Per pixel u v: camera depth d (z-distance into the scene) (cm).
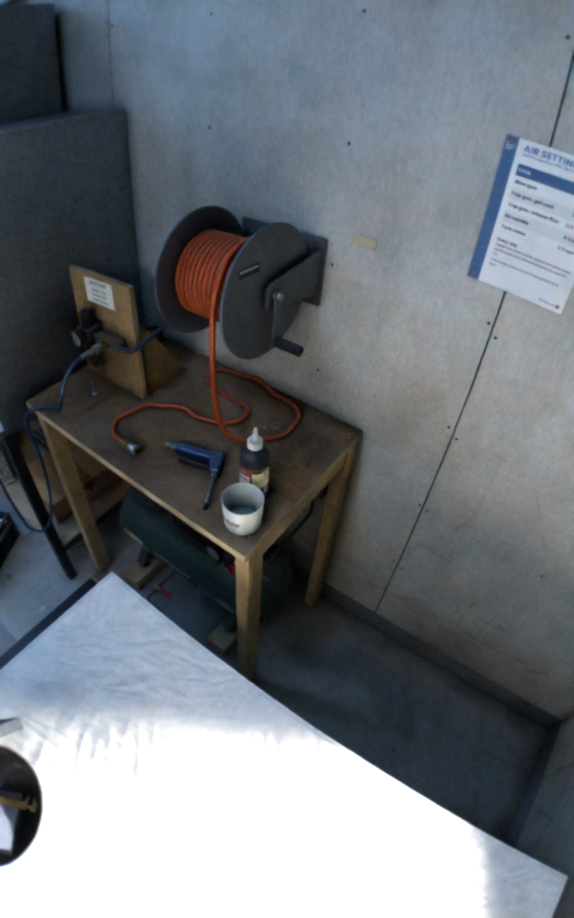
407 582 160.2
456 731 160.6
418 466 128.9
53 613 108.0
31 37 100.0
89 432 125.9
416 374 112.9
